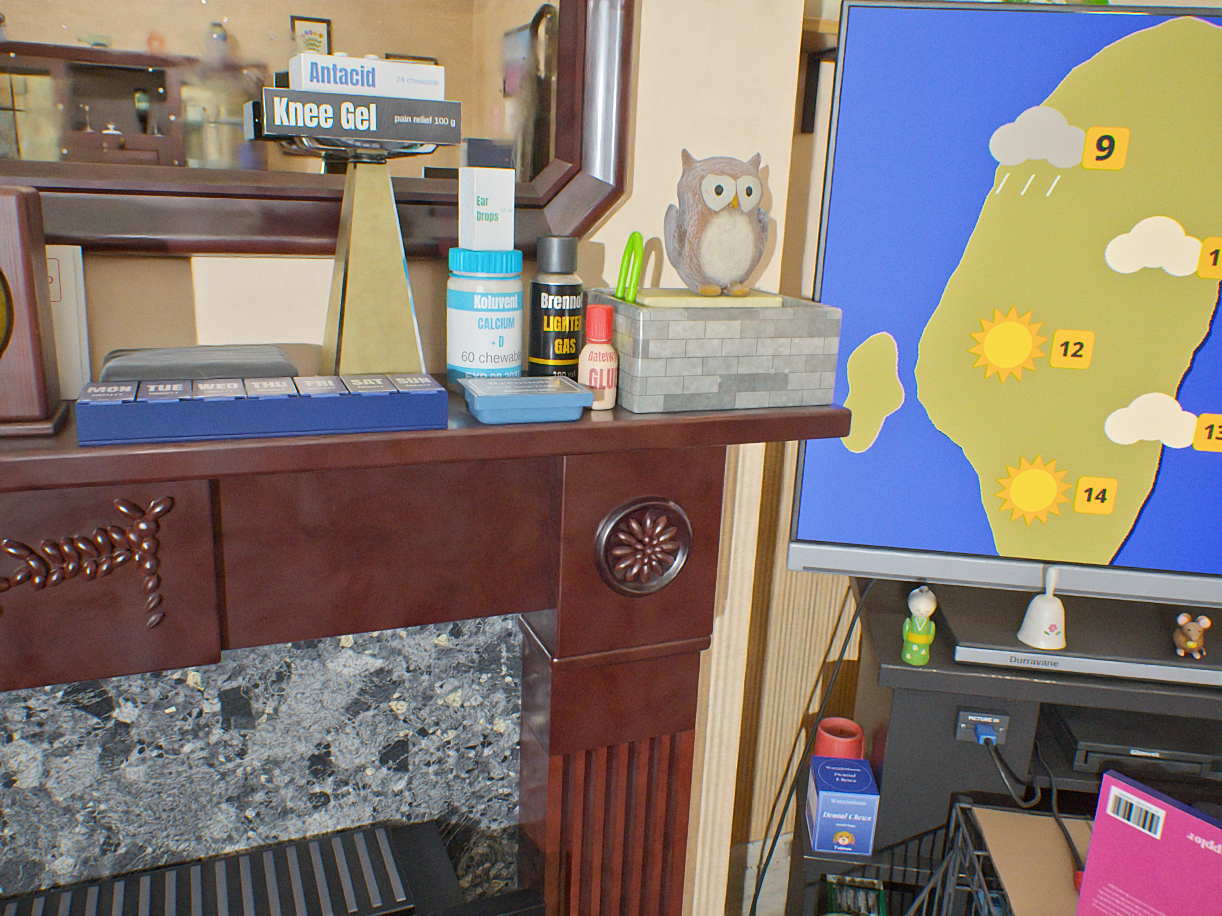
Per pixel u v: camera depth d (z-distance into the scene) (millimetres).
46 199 723
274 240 781
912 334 1186
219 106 759
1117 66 1087
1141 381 1168
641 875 1003
